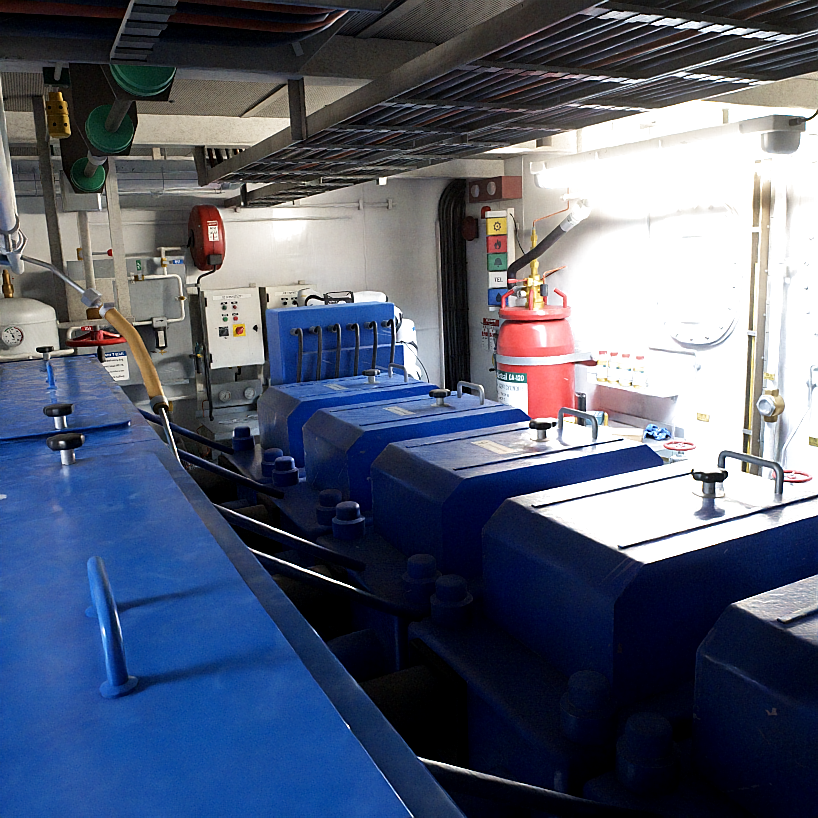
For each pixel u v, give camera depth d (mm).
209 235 4008
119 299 2483
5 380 1488
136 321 4009
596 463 1277
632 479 1125
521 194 4411
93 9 633
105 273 3904
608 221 3802
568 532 937
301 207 4589
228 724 352
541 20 977
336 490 1482
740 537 890
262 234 4513
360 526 1390
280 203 4225
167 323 4079
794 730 625
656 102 1704
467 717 934
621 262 3757
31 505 692
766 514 957
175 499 692
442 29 1795
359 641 1167
